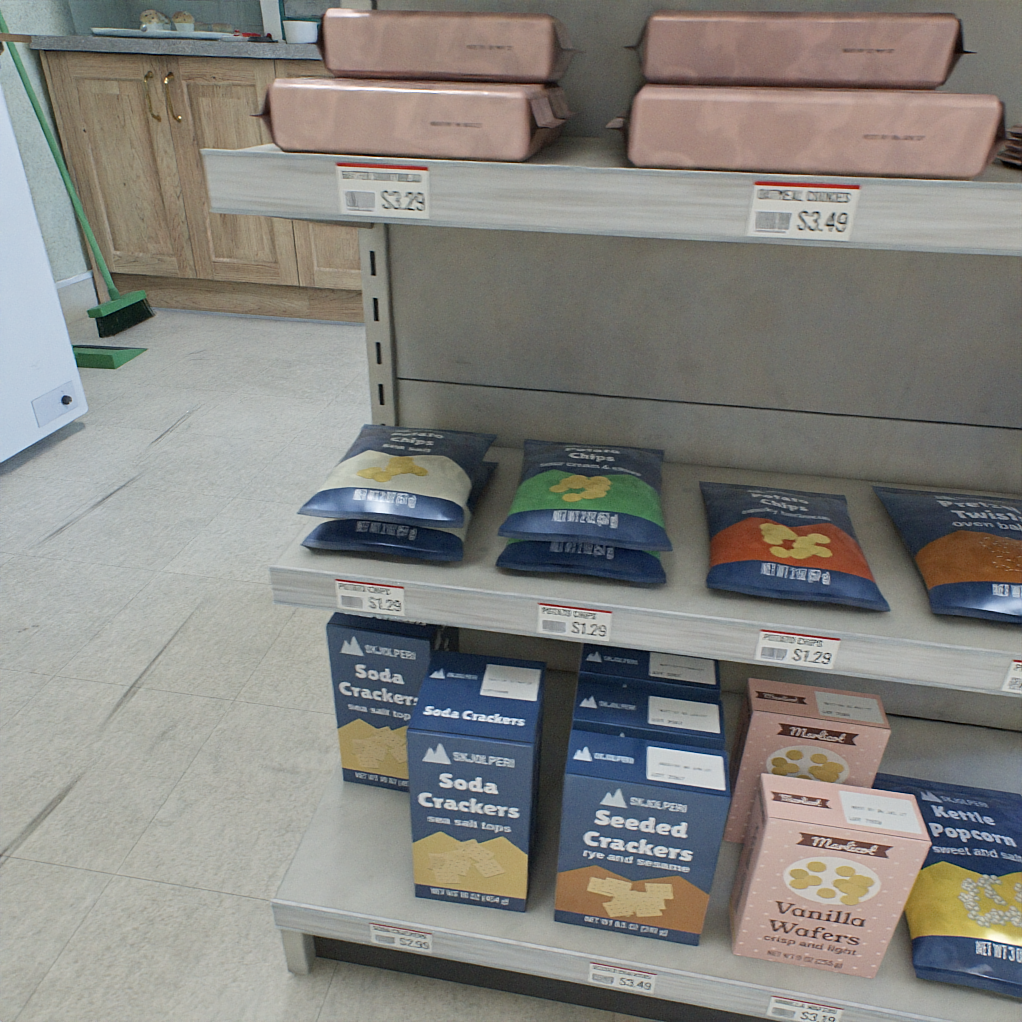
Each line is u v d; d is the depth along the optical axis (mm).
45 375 1930
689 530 775
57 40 2569
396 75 621
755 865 687
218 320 2994
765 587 675
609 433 908
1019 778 947
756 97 493
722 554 700
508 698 718
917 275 774
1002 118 484
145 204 2826
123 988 846
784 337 823
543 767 942
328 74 2520
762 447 885
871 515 811
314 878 808
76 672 1273
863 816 660
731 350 839
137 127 2700
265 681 1264
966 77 691
